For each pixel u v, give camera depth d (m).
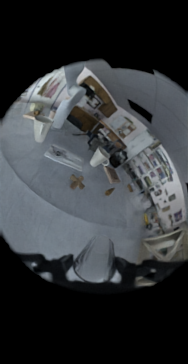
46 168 0.185
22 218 0.058
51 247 0.072
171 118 0.538
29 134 0.142
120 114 2.292
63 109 0.208
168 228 1.940
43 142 0.206
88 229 0.187
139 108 1.203
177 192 1.722
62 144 0.303
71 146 0.355
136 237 0.331
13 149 0.072
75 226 0.164
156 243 0.269
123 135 2.550
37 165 0.157
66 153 0.291
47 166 0.191
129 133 2.384
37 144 0.176
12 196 0.055
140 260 0.178
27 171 0.119
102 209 0.289
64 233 0.126
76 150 0.373
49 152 0.206
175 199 1.792
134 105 1.240
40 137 0.167
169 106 0.339
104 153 0.409
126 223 0.347
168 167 1.631
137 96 0.738
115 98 1.551
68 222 0.156
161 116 0.760
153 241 0.281
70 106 0.214
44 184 0.158
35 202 0.111
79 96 0.176
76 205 0.212
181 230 0.151
